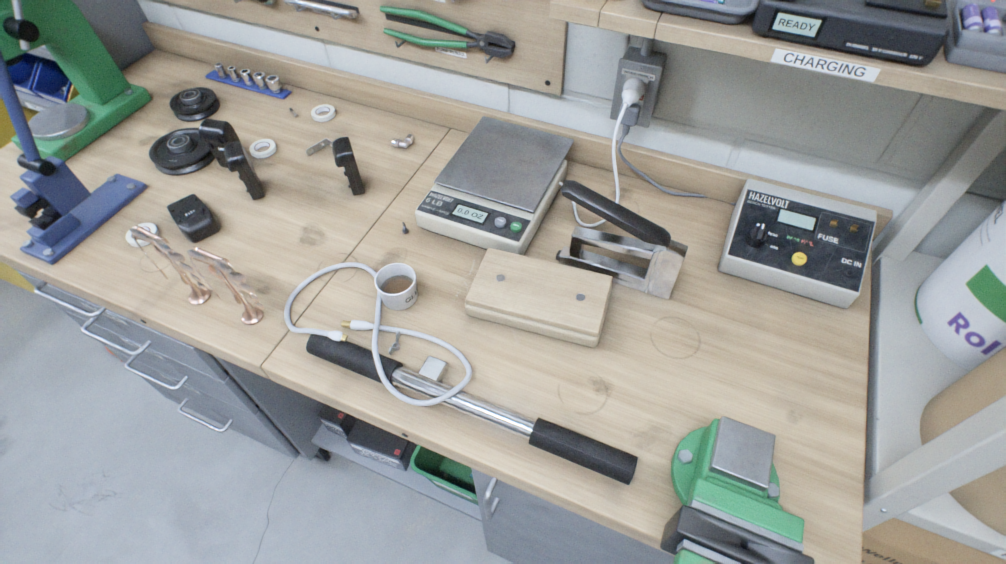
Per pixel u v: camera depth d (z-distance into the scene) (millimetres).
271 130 1070
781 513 507
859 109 765
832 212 807
